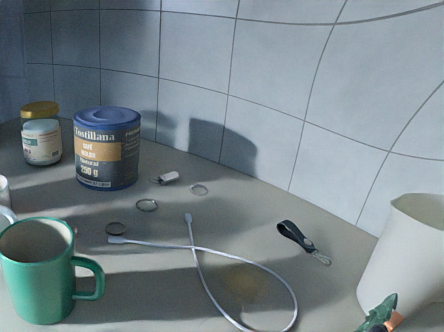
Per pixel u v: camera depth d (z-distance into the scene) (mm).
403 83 387
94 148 549
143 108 713
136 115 548
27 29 749
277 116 534
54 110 600
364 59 396
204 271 459
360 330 331
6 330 401
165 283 446
